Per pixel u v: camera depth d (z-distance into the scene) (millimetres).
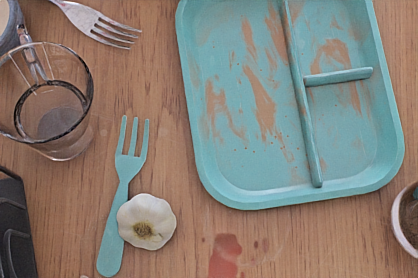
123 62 572
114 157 551
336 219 537
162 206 502
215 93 562
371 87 559
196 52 570
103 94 565
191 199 542
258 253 531
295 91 557
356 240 533
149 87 566
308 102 559
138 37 578
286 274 526
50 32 580
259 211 539
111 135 556
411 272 526
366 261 529
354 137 552
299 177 543
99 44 577
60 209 540
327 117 556
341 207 540
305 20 578
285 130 553
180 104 563
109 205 541
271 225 536
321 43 573
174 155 551
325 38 574
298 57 570
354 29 575
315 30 576
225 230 535
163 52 575
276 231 535
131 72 570
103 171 548
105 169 548
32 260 526
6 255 465
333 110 558
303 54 570
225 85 564
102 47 576
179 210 540
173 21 582
